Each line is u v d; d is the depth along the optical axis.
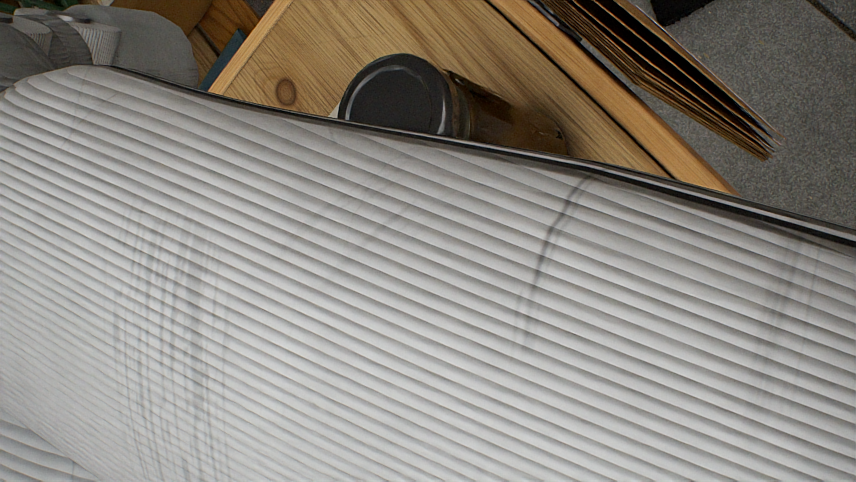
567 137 0.381
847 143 1.002
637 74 0.374
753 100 1.069
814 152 1.023
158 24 0.112
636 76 0.373
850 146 0.999
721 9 1.100
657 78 0.380
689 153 0.353
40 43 0.081
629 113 0.367
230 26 1.355
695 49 1.115
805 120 1.032
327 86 0.453
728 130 0.472
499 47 0.403
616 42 0.387
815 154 1.022
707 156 1.095
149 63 0.108
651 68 0.405
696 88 0.485
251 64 0.482
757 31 1.072
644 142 0.363
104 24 0.104
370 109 0.315
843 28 1.014
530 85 0.393
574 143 0.379
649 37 0.456
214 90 0.495
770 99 1.057
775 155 1.049
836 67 1.015
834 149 1.010
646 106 0.382
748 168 1.066
